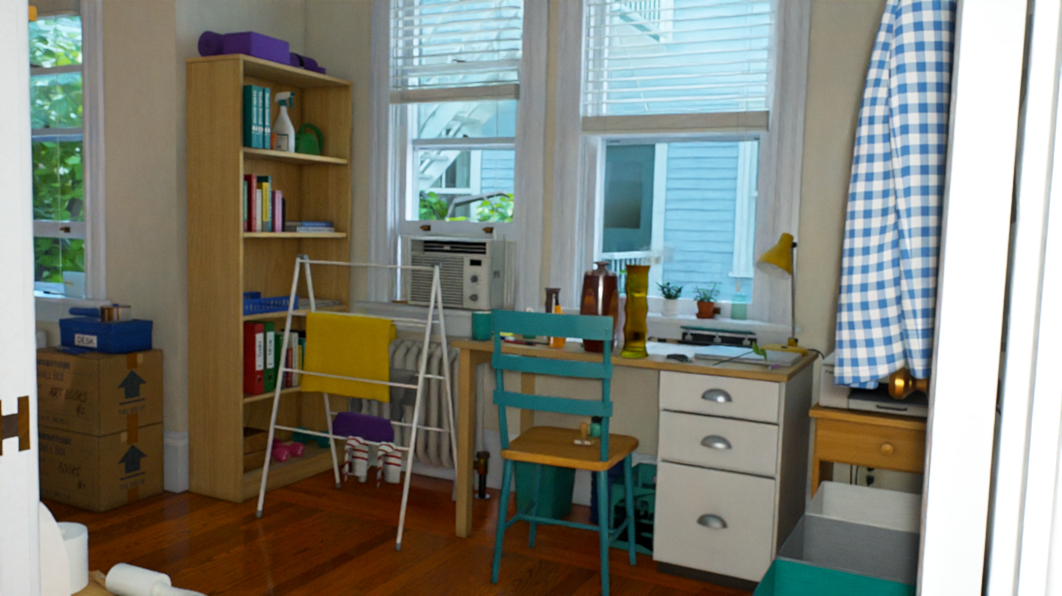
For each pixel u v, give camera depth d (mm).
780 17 3159
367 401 3880
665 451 2861
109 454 3416
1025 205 467
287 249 4119
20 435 987
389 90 3962
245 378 3645
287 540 3167
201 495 3646
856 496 2538
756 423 2718
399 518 3434
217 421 3589
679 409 2850
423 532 3288
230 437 3561
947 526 578
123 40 3657
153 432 3595
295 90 4096
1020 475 478
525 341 3169
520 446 2832
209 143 3505
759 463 2722
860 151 1161
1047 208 436
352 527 3319
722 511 2786
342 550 3087
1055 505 414
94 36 3705
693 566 2864
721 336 3236
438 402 3977
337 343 3356
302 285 4205
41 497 3557
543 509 3394
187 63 3532
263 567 2920
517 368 2694
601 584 2858
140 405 3530
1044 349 426
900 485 3098
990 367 560
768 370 2703
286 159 3867
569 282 3613
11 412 977
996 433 1964
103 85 3732
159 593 1484
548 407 2683
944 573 580
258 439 3728
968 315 564
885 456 2636
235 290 3494
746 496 2748
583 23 3513
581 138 3568
